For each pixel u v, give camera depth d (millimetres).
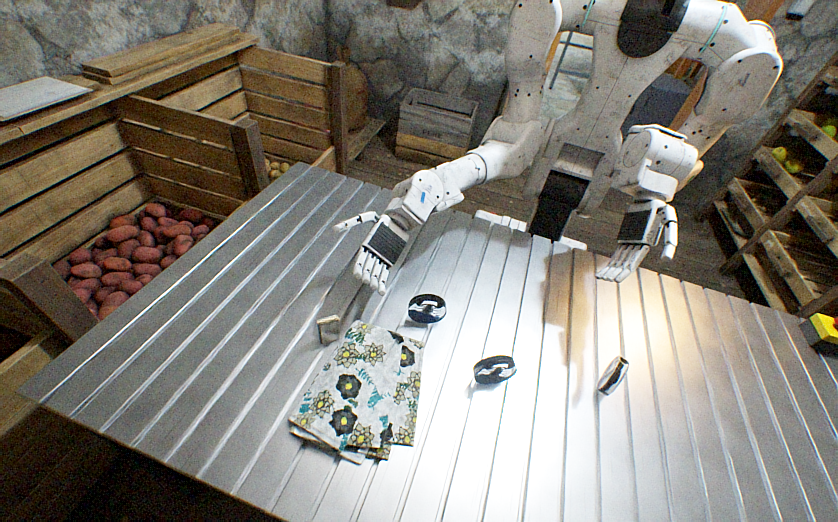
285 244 876
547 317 820
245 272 800
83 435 902
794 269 1676
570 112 978
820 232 1559
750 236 2102
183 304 723
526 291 868
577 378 720
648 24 723
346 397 602
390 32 2418
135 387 601
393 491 544
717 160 2389
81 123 1139
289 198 1001
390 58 2531
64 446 861
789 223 2062
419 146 2507
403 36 2414
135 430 557
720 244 2374
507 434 625
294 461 566
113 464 1118
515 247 977
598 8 738
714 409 717
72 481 909
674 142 656
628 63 785
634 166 674
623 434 651
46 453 823
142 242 1300
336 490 536
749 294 2061
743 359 807
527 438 626
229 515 1067
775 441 679
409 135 2473
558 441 628
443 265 894
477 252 944
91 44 1176
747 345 839
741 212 2332
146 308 707
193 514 1058
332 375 625
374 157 2588
